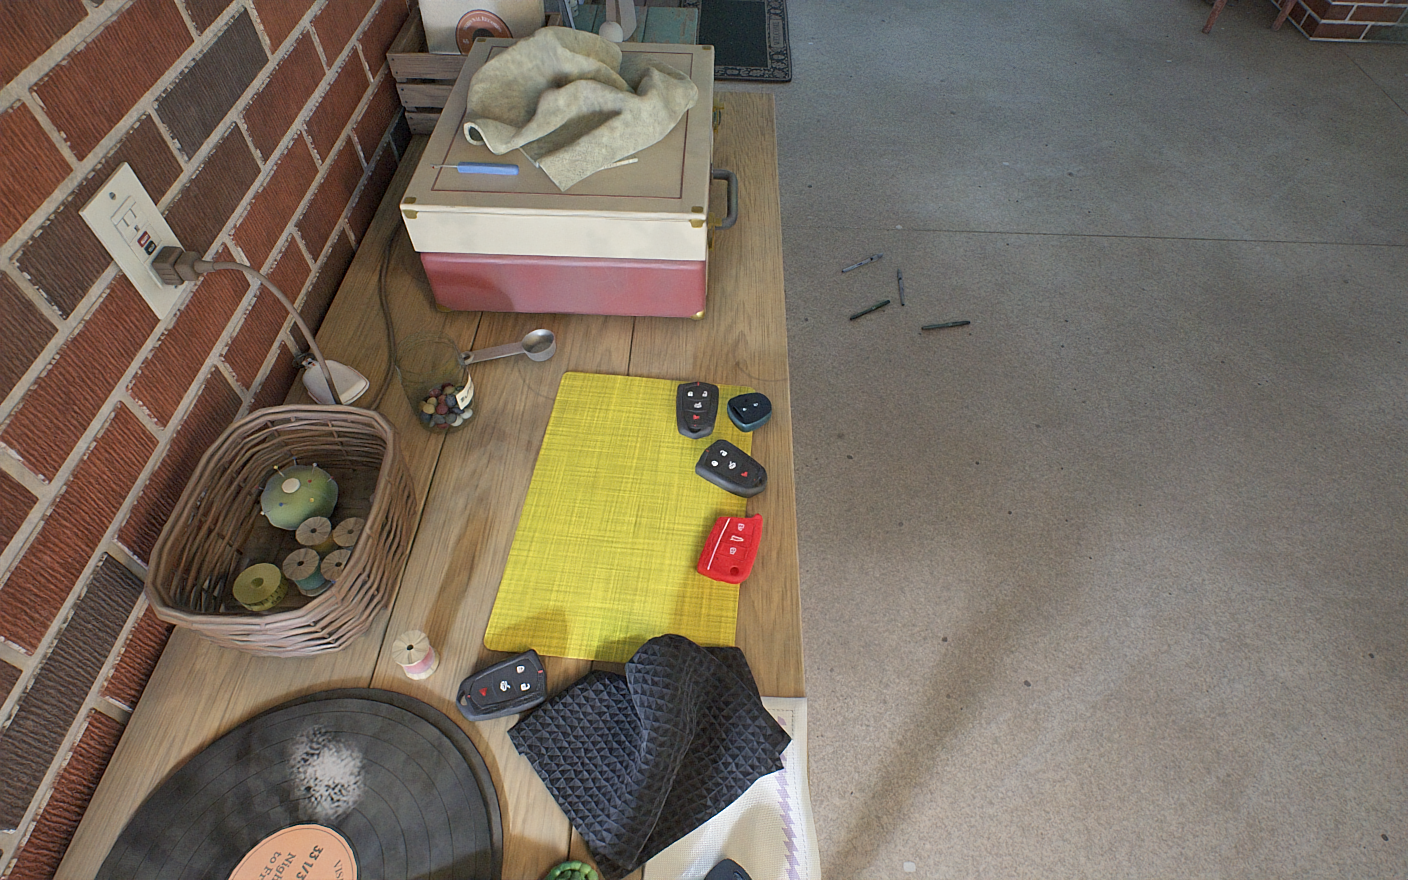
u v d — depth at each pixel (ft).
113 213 2.067
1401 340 6.777
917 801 4.324
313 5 3.084
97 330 2.040
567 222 2.775
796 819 2.020
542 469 2.693
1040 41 10.147
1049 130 8.779
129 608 2.180
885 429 5.986
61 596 1.950
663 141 3.031
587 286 3.014
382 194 3.737
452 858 1.933
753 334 3.147
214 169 2.491
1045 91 9.330
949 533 5.418
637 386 2.946
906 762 4.452
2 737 1.797
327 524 2.385
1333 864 4.185
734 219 3.326
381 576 2.310
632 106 2.832
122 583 2.152
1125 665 4.853
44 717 1.910
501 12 3.831
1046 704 4.685
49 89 1.875
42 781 1.922
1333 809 4.359
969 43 10.055
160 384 2.280
